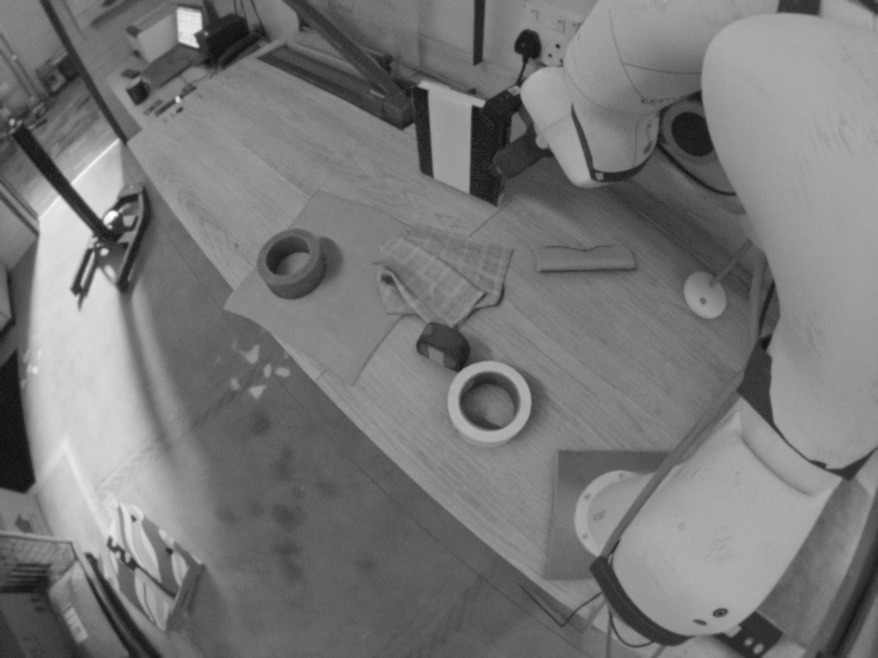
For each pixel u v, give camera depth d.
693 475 0.182
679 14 0.137
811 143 0.070
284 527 1.304
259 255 0.648
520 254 0.700
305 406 1.488
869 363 0.081
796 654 0.378
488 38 0.782
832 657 0.814
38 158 1.089
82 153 2.272
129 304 1.676
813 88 0.064
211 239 0.727
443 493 0.547
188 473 1.368
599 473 0.543
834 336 0.090
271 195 0.766
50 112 2.780
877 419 0.092
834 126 0.063
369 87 0.927
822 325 0.094
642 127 0.297
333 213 0.740
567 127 0.392
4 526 0.888
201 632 1.100
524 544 0.516
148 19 1.349
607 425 0.582
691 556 0.148
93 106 2.601
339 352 0.630
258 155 0.819
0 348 1.575
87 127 2.441
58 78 2.851
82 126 2.469
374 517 1.329
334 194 0.760
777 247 0.103
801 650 0.379
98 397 1.479
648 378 0.609
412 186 0.764
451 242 0.701
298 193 0.765
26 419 1.405
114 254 1.809
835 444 0.114
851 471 0.118
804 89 0.066
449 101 0.583
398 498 1.357
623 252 0.681
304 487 1.367
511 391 0.582
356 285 0.677
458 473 0.559
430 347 0.569
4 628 0.598
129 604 1.104
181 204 0.771
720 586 0.134
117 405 1.468
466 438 0.553
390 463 1.407
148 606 1.021
